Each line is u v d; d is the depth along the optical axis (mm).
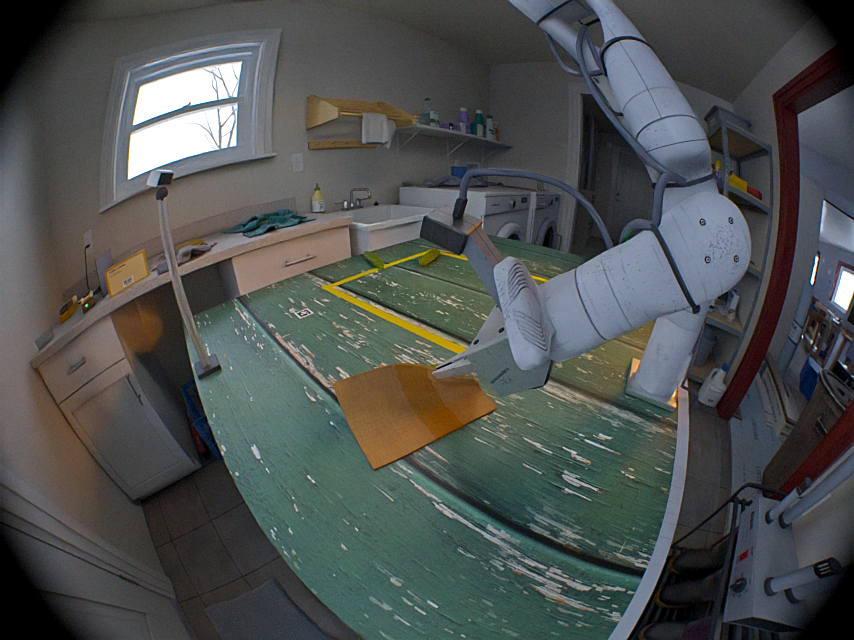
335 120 1420
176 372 1110
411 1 992
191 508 678
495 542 239
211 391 416
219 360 500
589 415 401
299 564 195
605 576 168
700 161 119
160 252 892
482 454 352
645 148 149
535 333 196
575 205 2438
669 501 231
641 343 578
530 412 418
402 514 273
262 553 634
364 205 1850
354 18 1074
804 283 712
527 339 195
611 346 572
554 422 396
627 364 511
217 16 409
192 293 1119
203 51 545
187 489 756
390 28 1305
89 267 510
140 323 842
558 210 2553
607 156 4723
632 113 141
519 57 1904
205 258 716
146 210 758
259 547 654
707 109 1039
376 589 185
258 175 1212
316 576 186
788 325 1024
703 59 513
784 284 576
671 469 275
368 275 931
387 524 260
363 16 1104
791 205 376
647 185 4444
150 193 744
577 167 2246
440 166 2286
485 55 1973
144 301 880
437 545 238
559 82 1929
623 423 376
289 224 1009
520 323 201
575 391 454
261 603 418
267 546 670
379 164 1813
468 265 1027
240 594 418
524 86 2166
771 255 699
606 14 97
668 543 173
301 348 559
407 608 166
